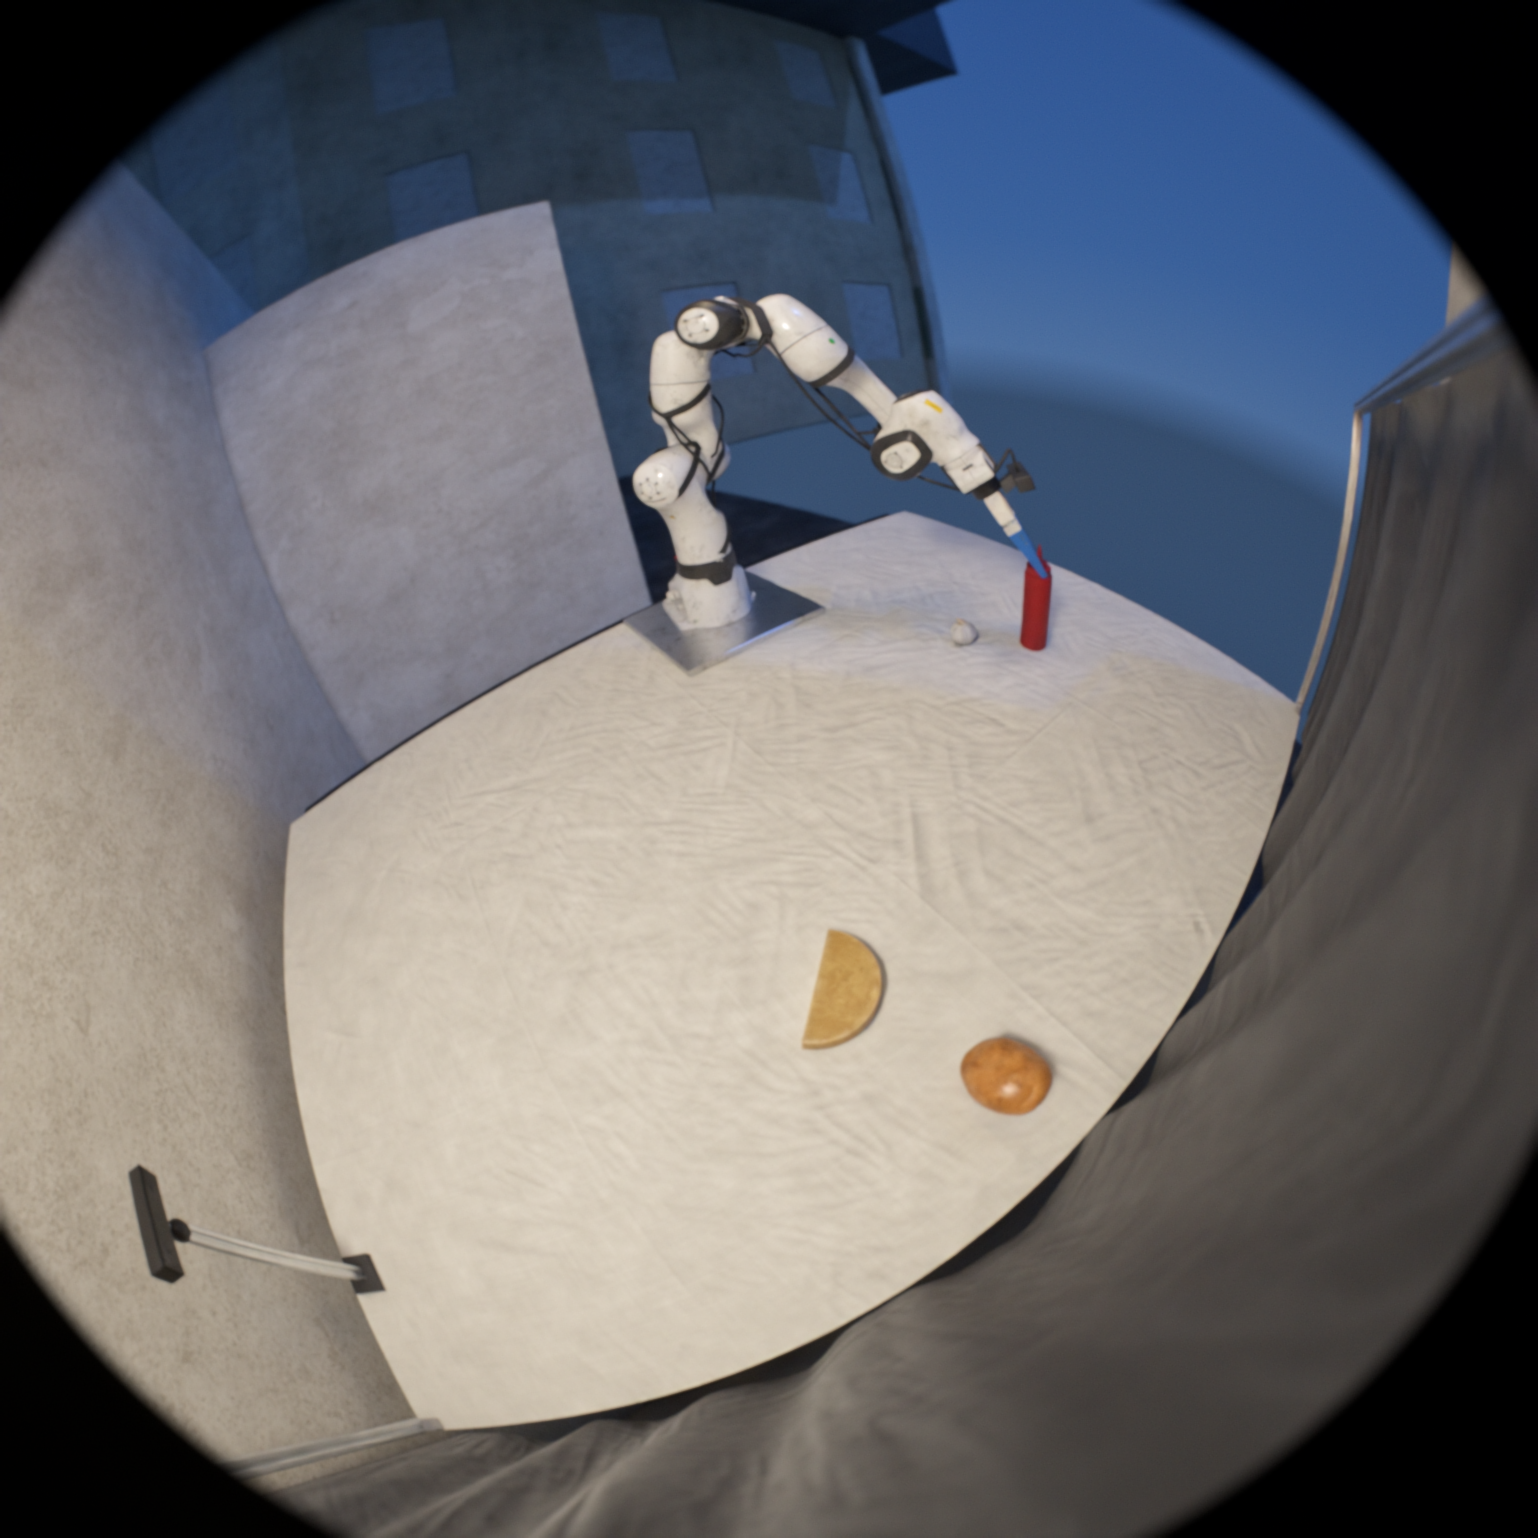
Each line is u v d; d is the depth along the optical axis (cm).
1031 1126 40.8
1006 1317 14.1
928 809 73.9
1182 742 72.0
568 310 173.5
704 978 61.8
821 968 57.2
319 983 65.5
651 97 228.0
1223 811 60.4
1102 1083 41.4
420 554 202.6
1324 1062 8.9
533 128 210.0
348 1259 29.4
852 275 562.7
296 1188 38.0
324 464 149.6
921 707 89.1
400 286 118.6
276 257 160.4
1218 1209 9.2
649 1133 48.2
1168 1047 39.1
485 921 72.1
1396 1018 5.3
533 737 101.8
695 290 488.1
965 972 56.1
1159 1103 25.9
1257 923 36.9
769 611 116.9
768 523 374.2
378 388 145.8
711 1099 50.6
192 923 52.3
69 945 18.4
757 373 603.0
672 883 72.5
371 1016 60.9
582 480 230.5
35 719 18.9
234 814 85.4
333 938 72.4
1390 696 16.7
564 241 360.7
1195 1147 15.9
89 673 34.3
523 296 157.0
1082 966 52.4
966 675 93.3
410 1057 56.1
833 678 98.5
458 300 140.8
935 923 61.5
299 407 125.0
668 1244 38.0
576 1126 49.2
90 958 21.8
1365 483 31.1
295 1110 53.0
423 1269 32.1
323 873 84.6
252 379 98.9
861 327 632.3
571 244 368.0
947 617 107.9
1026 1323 12.0
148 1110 19.5
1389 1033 5.4
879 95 286.0
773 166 381.1
